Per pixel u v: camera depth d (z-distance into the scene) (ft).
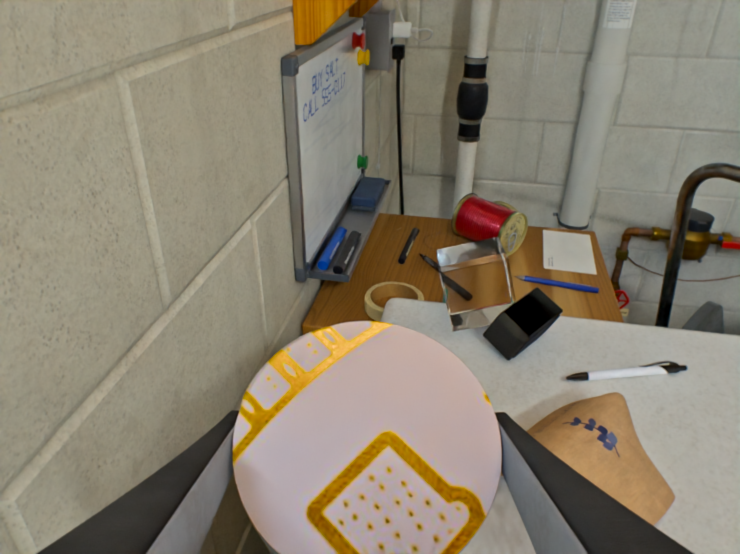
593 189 5.724
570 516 0.303
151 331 1.569
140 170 1.432
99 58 1.226
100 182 1.273
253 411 0.430
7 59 0.990
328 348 0.461
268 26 2.142
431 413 0.433
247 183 2.099
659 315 3.351
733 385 2.064
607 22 4.956
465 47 5.556
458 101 4.874
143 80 1.390
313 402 0.435
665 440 1.836
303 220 2.669
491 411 0.435
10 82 1.002
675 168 5.730
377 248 3.674
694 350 2.239
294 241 2.701
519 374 2.112
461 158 5.125
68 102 1.149
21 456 1.127
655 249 6.194
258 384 0.442
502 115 5.802
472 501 0.397
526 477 0.360
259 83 2.110
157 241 1.540
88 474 1.341
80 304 1.251
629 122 5.594
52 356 1.182
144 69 1.401
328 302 3.127
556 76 5.519
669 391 2.035
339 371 0.450
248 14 1.948
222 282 1.972
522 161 5.997
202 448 0.390
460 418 0.431
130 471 1.521
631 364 2.164
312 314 3.027
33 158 1.072
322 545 0.379
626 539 0.275
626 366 2.154
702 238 5.579
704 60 5.205
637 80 5.395
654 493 1.568
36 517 1.183
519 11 5.303
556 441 1.557
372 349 0.462
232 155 1.945
